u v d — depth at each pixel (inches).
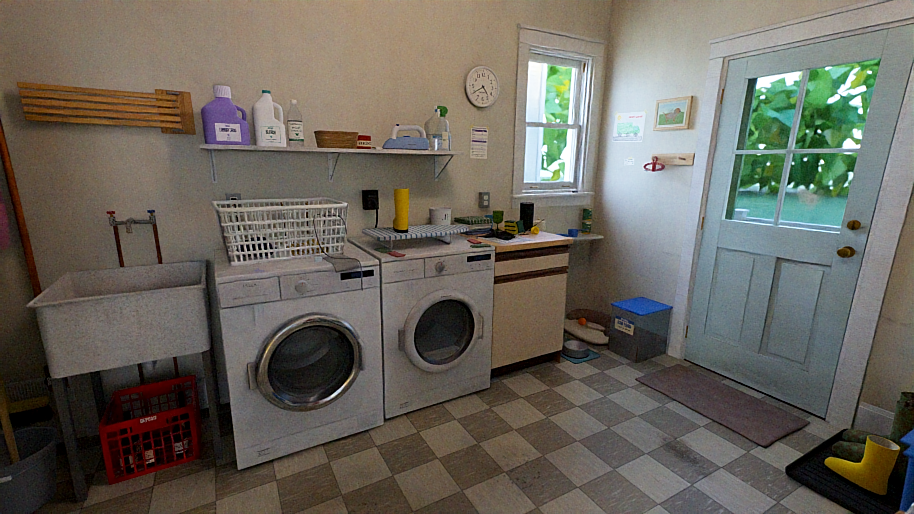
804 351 96.46
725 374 111.78
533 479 75.15
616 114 132.41
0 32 69.67
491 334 100.36
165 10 78.77
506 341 105.56
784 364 99.85
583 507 69.38
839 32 85.32
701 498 71.86
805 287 94.98
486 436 86.49
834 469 77.50
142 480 74.46
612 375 111.95
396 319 86.85
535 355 111.67
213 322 93.13
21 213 73.84
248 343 71.97
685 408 97.65
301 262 78.01
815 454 83.13
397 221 91.07
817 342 93.95
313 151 87.27
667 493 72.71
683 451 83.19
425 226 101.26
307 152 95.49
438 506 69.09
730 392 104.20
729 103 104.22
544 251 105.47
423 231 93.89
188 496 70.96
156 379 90.07
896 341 83.27
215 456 78.87
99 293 81.10
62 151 75.83
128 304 67.34
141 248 84.12
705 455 82.27
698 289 115.54
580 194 137.68
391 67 100.93
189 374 92.94
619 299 138.82
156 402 90.97
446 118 110.63
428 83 106.27
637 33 123.69
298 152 94.56
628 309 118.58
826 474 77.82
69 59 73.98
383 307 84.82
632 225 131.53
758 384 105.16
